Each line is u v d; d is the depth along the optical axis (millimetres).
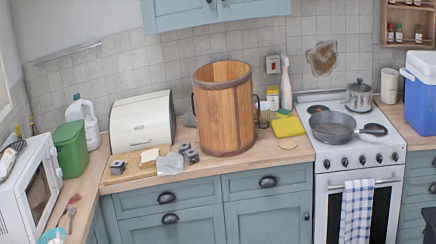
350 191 1988
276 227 2185
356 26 2223
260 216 2144
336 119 2150
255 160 1951
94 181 2000
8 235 1590
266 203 2099
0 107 1635
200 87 1858
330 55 2312
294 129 2115
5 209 1526
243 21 2184
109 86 2299
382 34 2216
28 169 1589
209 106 1881
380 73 2378
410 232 2267
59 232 1611
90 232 1843
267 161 1958
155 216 2083
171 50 2234
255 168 1972
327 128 2105
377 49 2298
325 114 2159
